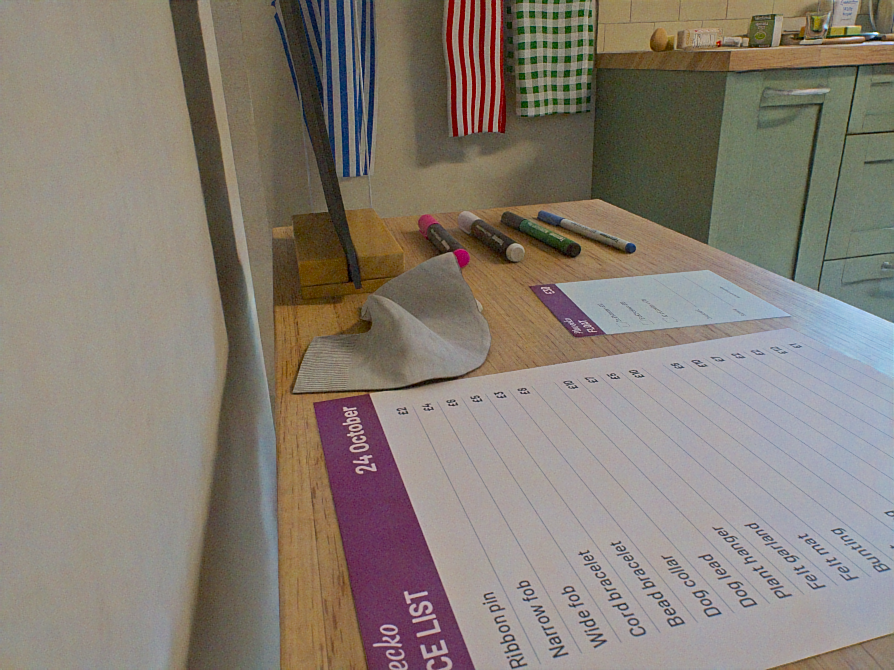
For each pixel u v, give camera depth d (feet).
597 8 6.150
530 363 1.299
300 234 1.906
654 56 5.340
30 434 0.446
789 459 0.968
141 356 0.774
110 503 0.595
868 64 4.866
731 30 6.487
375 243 1.785
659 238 2.099
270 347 6.509
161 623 0.717
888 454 0.971
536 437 1.047
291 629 0.716
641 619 0.709
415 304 1.525
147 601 0.674
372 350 1.352
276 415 1.153
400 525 0.864
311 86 1.456
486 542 0.828
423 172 6.315
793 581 0.751
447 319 1.478
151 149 0.991
